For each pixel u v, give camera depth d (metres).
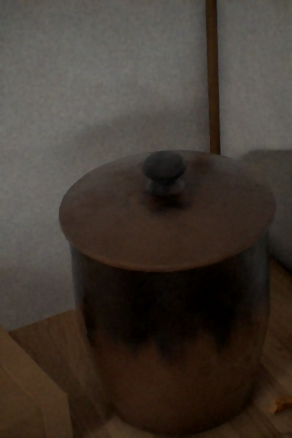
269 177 1.232
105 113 1.245
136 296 0.868
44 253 1.306
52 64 1.173
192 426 0.973
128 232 0.868
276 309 1.172
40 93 1.184
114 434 0.998
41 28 1.143
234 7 1.189
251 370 0.976
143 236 0.860
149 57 1.236
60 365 1.107
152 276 0.849
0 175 1.213
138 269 0.840
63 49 1.171
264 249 0.915
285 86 1.124
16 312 1.332
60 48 1.168
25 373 0.964
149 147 1.306
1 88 1.155
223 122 1.317
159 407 0.951
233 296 0.886
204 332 0.889
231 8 1.197
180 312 0.871
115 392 0.973
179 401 0.940
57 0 1.136
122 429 1.004
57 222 1.292
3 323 1.330
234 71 1.240
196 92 1.300
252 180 0.949
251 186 0.935
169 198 0.903
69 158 1.251
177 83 1.278
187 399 0.940
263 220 0.885
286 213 1.215
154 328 0.883
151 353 0.900
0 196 1.228
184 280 0.853
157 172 0.892
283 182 1.198
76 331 1.163
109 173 0.974
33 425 0.921
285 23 1.082
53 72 1.179
